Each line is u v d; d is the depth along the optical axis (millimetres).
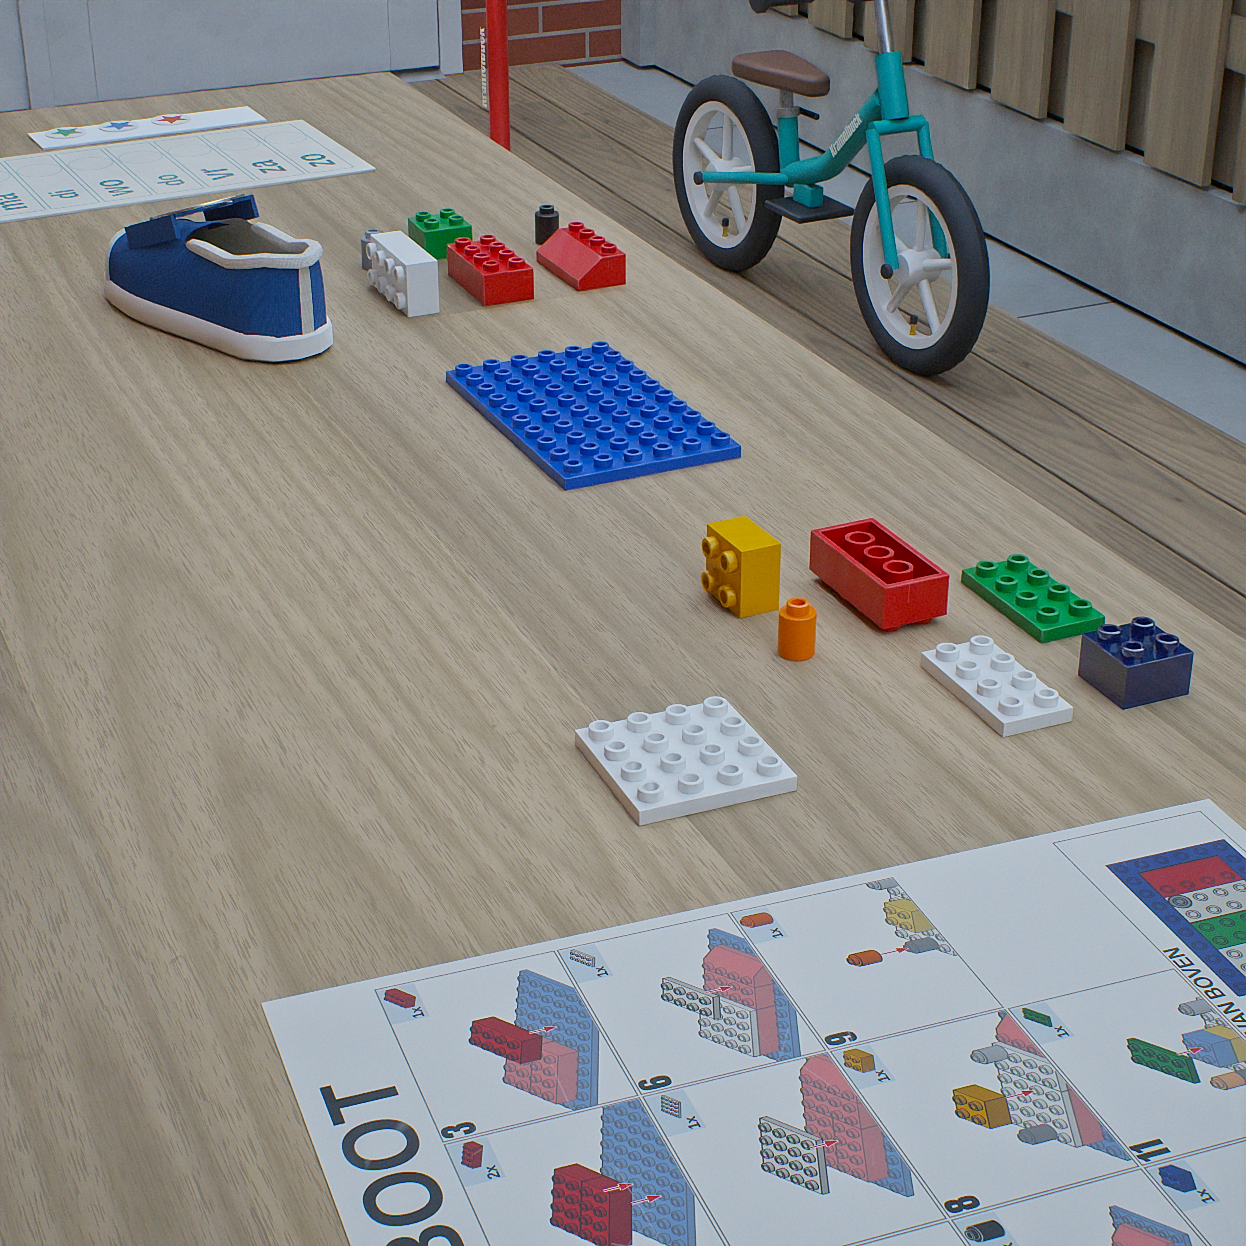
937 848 796
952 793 829
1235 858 788
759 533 957
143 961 737
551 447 1103
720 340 1261
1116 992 719
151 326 1284
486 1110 669
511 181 1544
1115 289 3498
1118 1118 664
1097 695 894
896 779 838
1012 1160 648
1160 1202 632
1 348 1254
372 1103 672
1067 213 3578
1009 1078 681
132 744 863
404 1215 629
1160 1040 697
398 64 4767
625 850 795
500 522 1044
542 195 1514
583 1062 689
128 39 4512
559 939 746
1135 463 2921
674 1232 622
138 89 4562
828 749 858
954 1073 683
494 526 1040
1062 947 741
